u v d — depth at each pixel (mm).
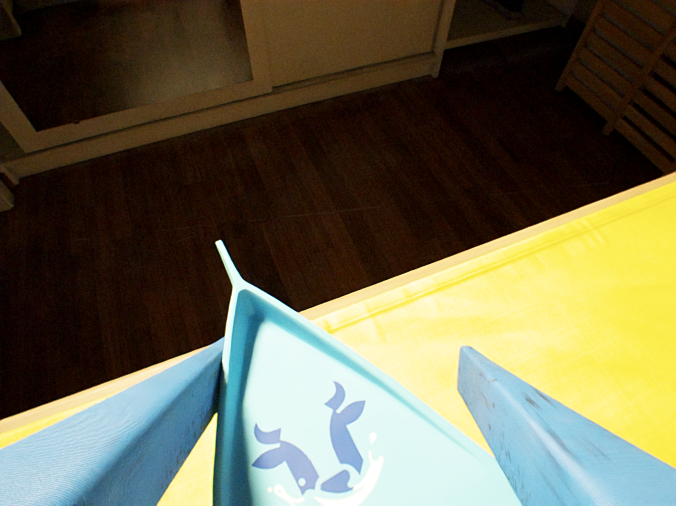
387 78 1760
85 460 60
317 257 1292
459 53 1936
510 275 223
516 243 235
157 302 1193
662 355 200
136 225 1341
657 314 213
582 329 207
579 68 1662
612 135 1650
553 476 68
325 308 211
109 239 1309
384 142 1585
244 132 1596
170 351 1115
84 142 1409
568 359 198
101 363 1091
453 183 1478
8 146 1389
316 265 1276
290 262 1280
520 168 1529
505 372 106
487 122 1667
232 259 1280
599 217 248
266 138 1580
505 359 198
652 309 214
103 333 1137
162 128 1523
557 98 1771
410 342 201
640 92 1461
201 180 1455
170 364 193
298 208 1397
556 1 2086
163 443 77
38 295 1194
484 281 221
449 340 202
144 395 83
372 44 1609
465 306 213
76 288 1210
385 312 210
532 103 1745
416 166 1519
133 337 1133
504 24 1984
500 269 225
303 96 1663
